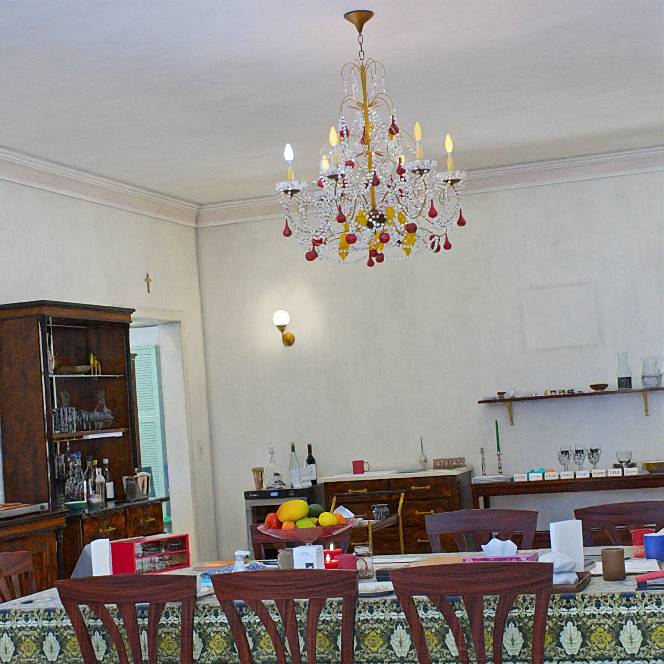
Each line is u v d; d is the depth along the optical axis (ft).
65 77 20.147
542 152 29.567
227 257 33.293
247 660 13.953
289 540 19.454
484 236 31.251
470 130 26.504
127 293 29.686
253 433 32.938
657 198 30.028
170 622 14.854
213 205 33.147
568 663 13.453
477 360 31.219
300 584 13.496
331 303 32.395
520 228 30.989
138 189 30.037
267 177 30.112
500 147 28.584
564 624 13.484
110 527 24.738
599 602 13.381
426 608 13.939
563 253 30.658
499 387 31.036
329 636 14.269
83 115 22.715
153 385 44.136
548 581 12.868
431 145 27.769
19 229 25.605
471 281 31.318
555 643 13.505
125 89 21.151
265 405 32.859
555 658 13.498
